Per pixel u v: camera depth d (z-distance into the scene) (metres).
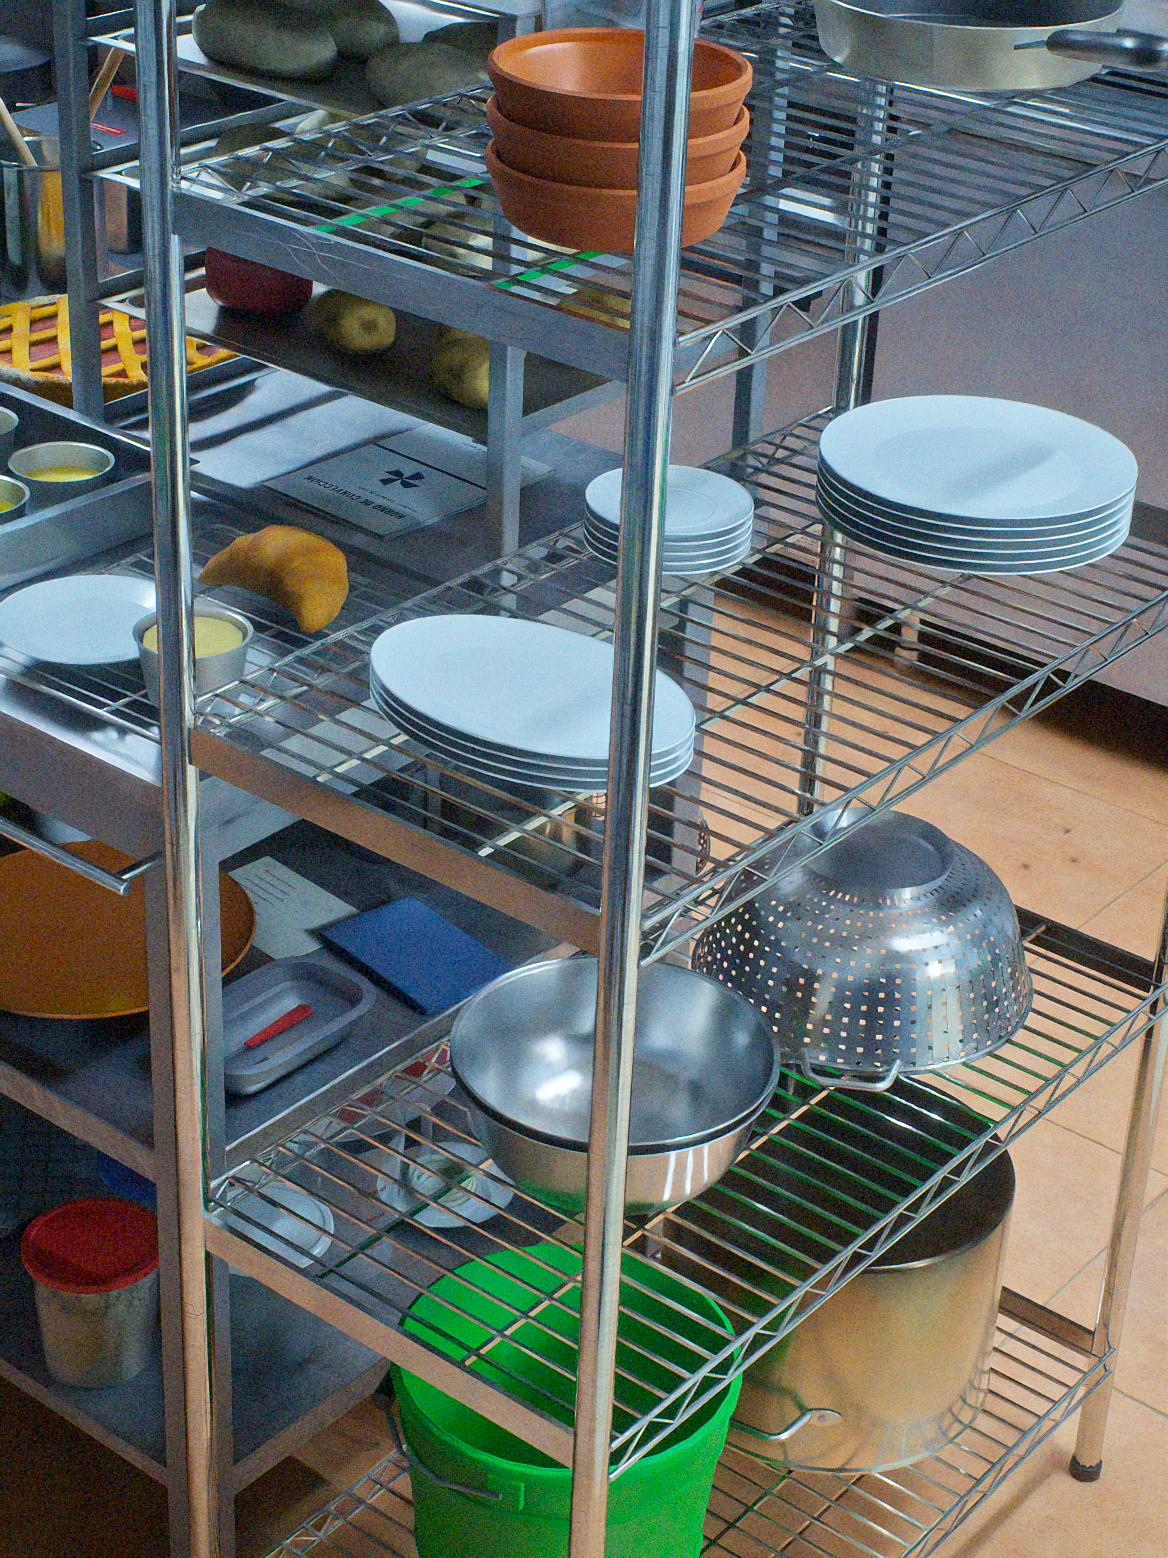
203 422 2.532
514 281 1.543
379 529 2.327
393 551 2.252
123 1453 2.352
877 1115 2.173
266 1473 2.599
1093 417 3.649
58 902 2.413
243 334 2.340
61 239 2.753
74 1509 2.549
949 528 2.073
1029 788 3.805
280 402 2.582
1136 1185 2.469
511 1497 2.039
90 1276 2.335
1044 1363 2.777
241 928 2.383
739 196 1.701
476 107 1.893
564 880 1.688
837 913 2.231
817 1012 2.220
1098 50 1.761
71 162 2.313
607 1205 1.733
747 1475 2.622
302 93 2.149
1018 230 3.621
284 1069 2.224
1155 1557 2.551
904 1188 2.388
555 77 1.652
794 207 3.812
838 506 2.106
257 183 1.681
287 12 2.226
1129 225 3.517
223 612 2.032
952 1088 3.181
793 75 1.945
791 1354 2.343
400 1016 2.335
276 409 2.566
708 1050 2.131
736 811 3.718
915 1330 2.336
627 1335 2.272
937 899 2.249
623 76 1.663
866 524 2.075
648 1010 2.152
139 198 4.939
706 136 1.563
